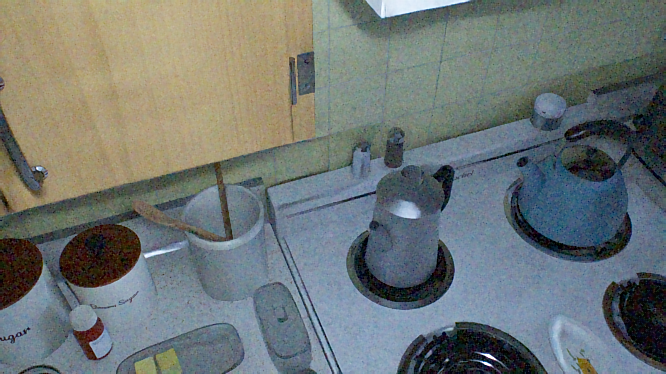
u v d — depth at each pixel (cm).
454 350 93.6
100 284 87.3
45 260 100.7
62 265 89.6
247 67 51.4
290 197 107.7
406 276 99.7
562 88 124.4
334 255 108.7
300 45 54.3
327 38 93.5
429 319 99.0
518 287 103.7
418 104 111.4
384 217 93.4
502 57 111.2
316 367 92.7
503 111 122.3
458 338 95.1
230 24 48.0
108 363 93.2
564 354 93.7
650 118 121.2
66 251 91.4
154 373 88.0
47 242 97.9
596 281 104.6
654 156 121.7
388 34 97.5
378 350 94.9
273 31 49.9
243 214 102.2
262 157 105.8
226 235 102.0
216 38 48.4
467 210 116.9
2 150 48.1
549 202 106.7
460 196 119.7
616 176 104.9
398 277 100.1
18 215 94.6
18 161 45.4
